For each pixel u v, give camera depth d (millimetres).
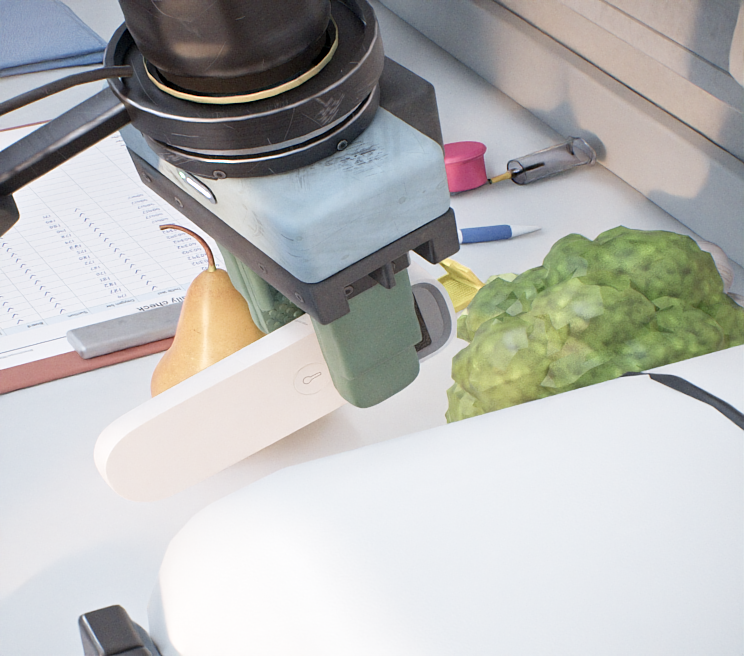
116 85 367
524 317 611
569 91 951
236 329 659
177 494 680
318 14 350
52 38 1091
